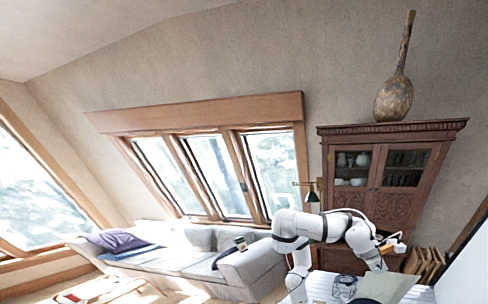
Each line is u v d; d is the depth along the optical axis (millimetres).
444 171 1270
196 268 1828
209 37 1048
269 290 2003
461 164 1218
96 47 1195
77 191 2053
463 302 667
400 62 843
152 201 2196
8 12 931
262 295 1911
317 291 996
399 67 855
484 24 817
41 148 1715
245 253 1604
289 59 1039
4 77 1412
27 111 1573
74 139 1789
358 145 1030
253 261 1626
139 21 1037
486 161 1176
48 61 1283
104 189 2236
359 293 682
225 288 1768
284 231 478
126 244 2053
